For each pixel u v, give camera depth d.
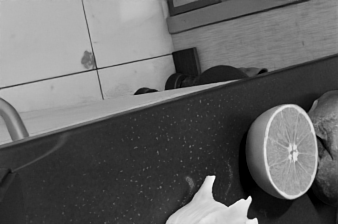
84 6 1.474
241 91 0.463
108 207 0.367
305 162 0.458
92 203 0.360
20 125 0.440
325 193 0.496
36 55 1.370
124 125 0.381
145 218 0.387
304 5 1.352
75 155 0.354
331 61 0.555
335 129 0.484
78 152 0.356
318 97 0.535
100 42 1.499
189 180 0.417
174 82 1.479
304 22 1.361
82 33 1.463
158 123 0.401
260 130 0.428
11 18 1.334
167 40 1.658
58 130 0.361
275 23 1.418
